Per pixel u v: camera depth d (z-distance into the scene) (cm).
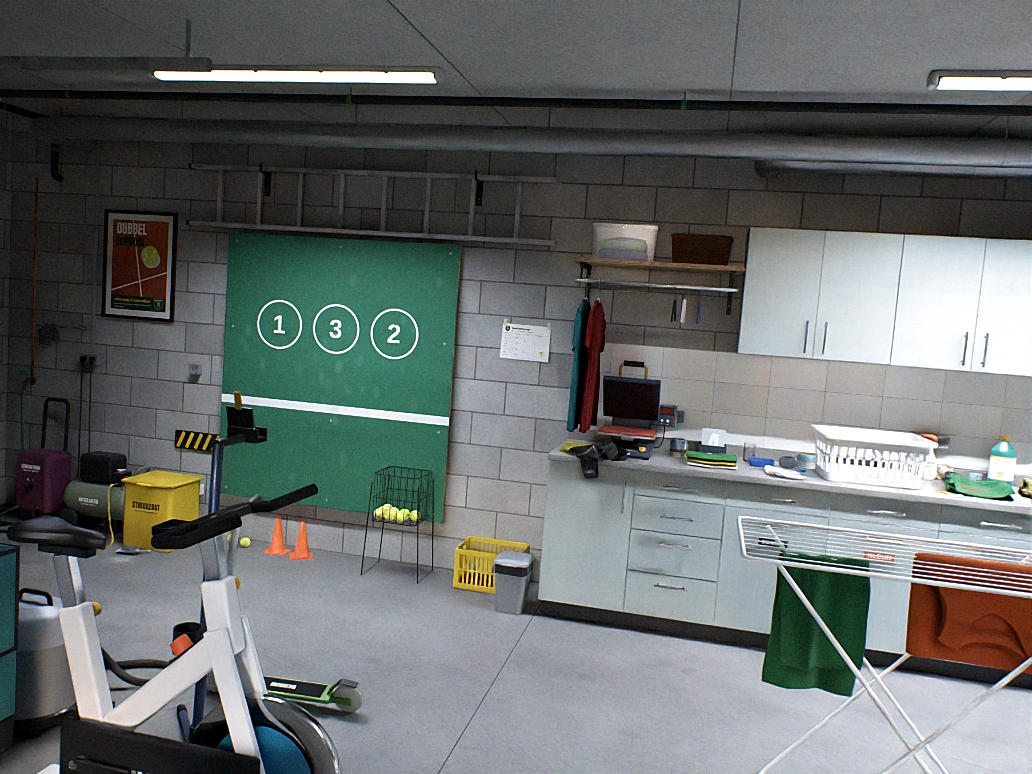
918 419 457.3
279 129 474.9
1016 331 413.2
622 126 477.9
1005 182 440.3
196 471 562.4
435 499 518.2
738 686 385.1
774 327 439.0
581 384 465.5
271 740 222.7
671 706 360.1
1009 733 358.2
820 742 338.0
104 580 461.1
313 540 546.1
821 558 254.9
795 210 464.9
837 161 413.5
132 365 568.0
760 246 437.8
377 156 518.2
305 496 238.0
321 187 528.0
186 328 556.7
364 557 536.7
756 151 418.0
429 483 518.4
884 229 455.2
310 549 545.2
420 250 509.4
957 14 279.5
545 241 489.4
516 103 414.1
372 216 521.6
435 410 514.2
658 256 483.6
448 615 446.8
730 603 428.8
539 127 494.1
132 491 519.0
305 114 508.4
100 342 572.5
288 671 366.5
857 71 347.4
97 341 573.0
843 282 429.8
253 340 539.1
